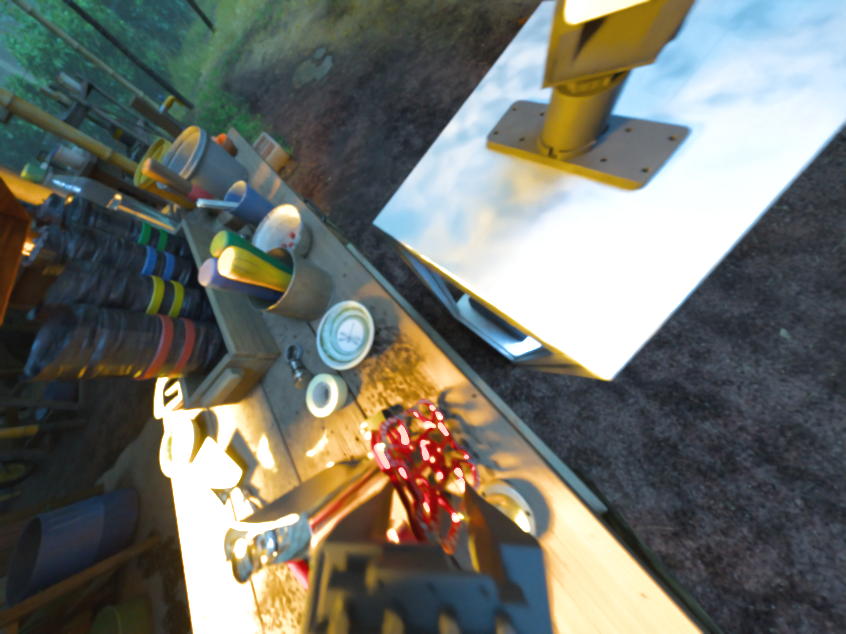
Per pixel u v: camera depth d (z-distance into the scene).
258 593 0.265
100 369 0.218
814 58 0.186
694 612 0.318
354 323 0.293
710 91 0.209
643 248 0.200
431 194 0.308
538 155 0.250
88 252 0.280
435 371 0.245
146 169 0.355
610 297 0.201
